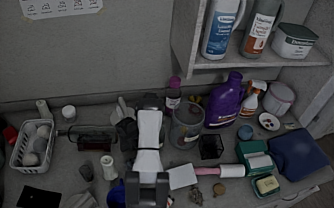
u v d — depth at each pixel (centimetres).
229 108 87.4
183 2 64.1
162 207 42.3
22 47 74.0
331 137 216.3
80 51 82.3
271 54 76.8
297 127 102.1
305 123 213.7
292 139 90.7
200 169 78.2
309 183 79.0
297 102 104.1
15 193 66.5
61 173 75.1
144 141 47.2
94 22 74.9
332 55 79.5
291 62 74.6
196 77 106.6
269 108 105.9
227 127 98.9
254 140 94.4
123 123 67.6
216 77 109.5
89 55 84.6
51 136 79.1
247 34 67.6
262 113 103.9
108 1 70.3
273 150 89.0
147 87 104.7
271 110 105.4
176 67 99.3
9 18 64.7
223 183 78.4
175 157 85.4
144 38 84.7
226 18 58.0
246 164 79.8
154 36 85.0
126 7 73.5
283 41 72.7
